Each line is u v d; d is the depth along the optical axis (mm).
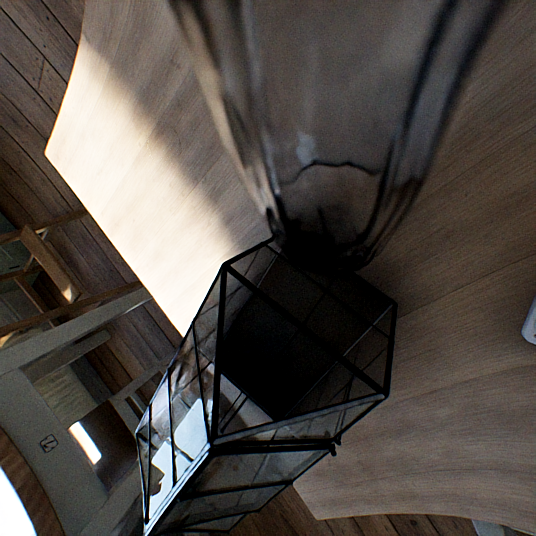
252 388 181
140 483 1067
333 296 249
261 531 1788
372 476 385
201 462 174
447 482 343
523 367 277
